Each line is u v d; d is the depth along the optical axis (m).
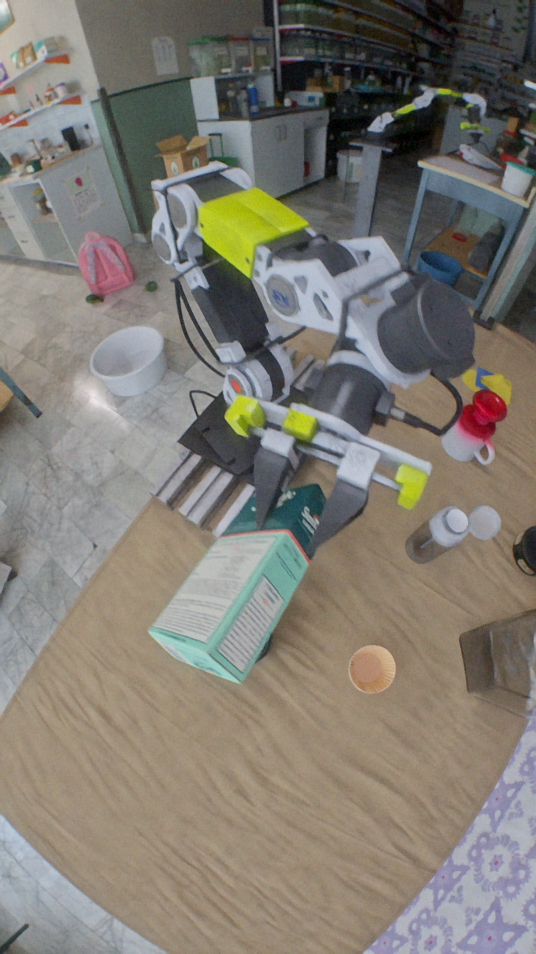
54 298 2.029
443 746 0.412
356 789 0.404
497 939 0.169
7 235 2.278
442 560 0.507
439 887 0.309
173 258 0.302
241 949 0.311
